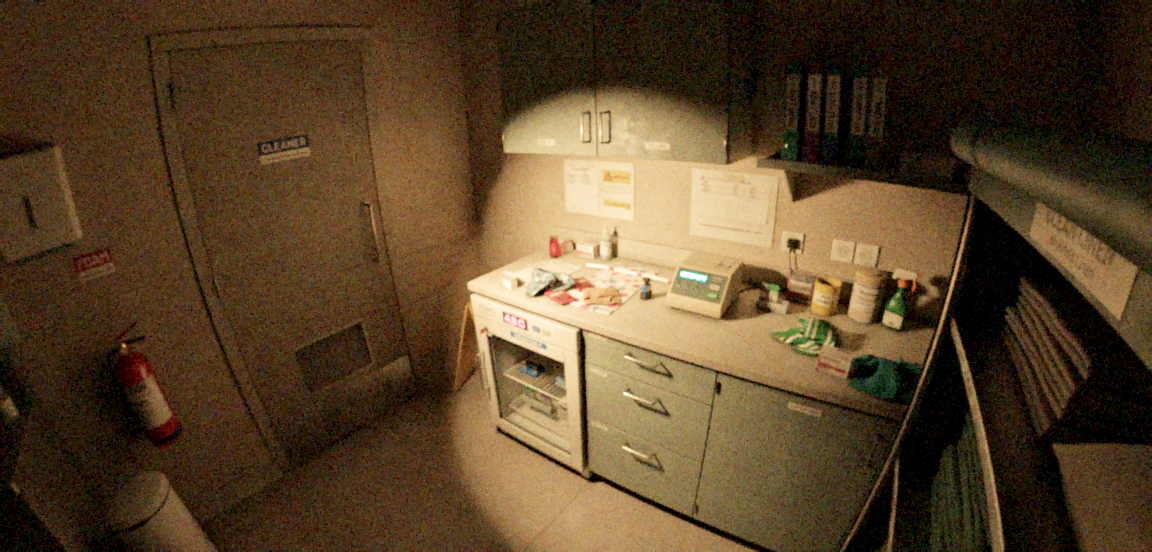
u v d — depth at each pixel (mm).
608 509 1699
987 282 599
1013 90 939
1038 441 335
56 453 854
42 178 807
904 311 1242
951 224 1188
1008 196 398
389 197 2129
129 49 1024
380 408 2276
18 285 825
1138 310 142
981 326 587
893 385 974
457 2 2198
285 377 1789
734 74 1252
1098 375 282
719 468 1366
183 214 1324
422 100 2178
